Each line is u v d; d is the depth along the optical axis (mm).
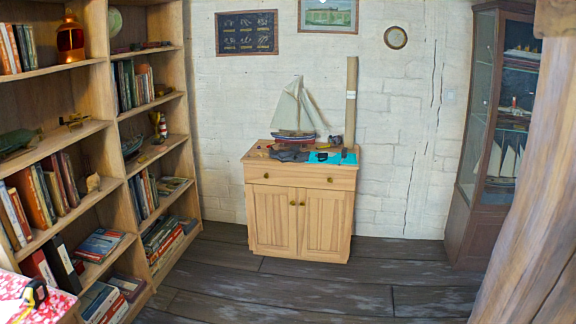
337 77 2166
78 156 1587
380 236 2545
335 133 2314
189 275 2119
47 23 1233
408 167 2296
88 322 1301
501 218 1826
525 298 596
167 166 2472
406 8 1900
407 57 2020
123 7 1788
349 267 2210
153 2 1901
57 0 1210
